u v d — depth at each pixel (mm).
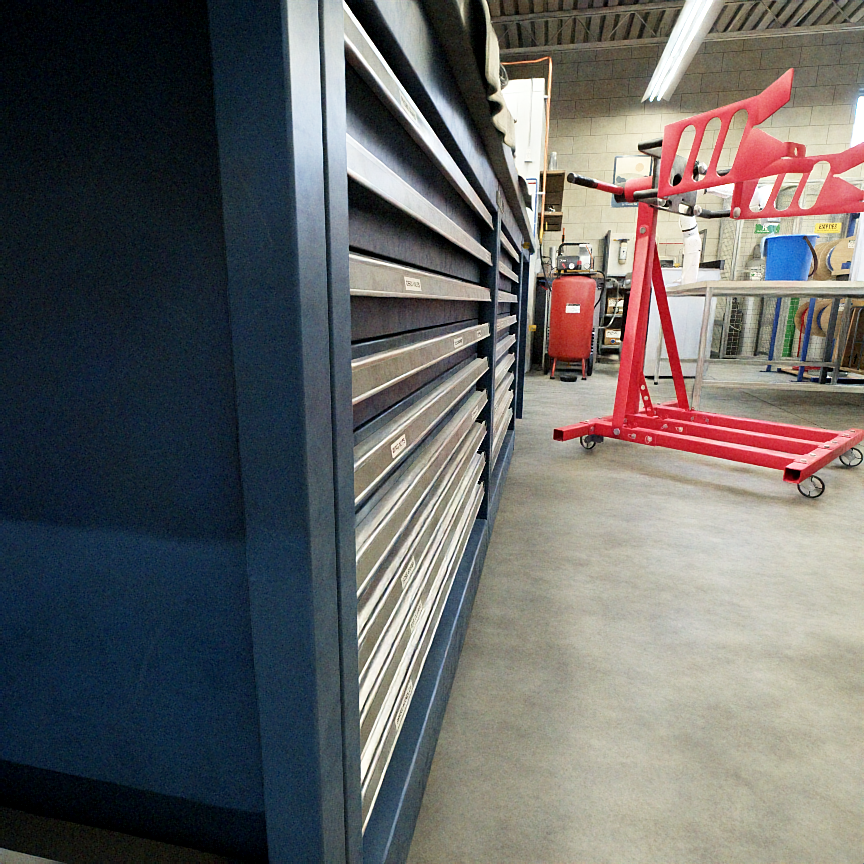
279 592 320
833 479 2064
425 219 584
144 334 350
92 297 352
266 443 300
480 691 916
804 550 1460
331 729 361
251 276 280
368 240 490
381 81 412
